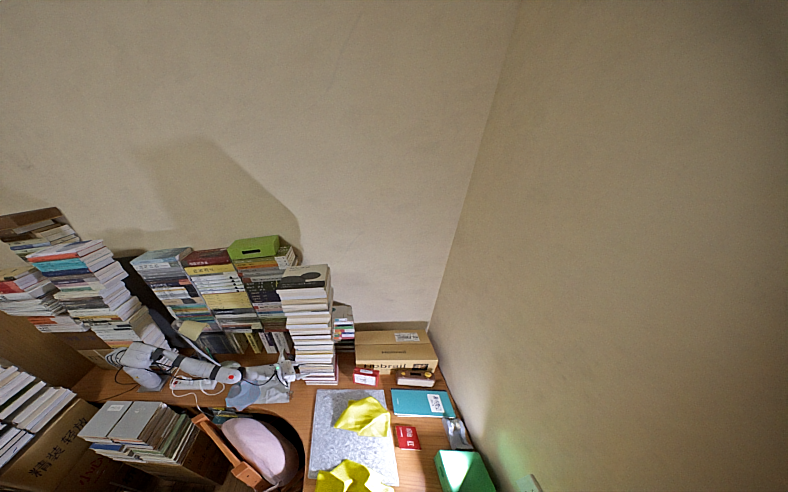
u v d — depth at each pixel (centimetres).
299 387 124.9
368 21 61.8
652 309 35.4
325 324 90.3
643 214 35.9
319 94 72.7
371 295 126.0
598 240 42.5
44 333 180.0
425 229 98.3
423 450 91.9
